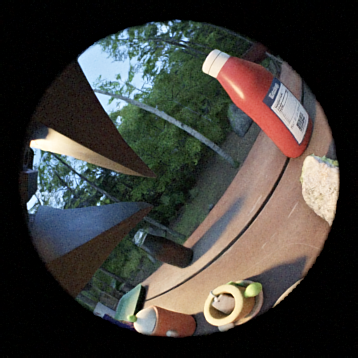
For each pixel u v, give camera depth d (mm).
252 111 110
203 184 3183
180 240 2354
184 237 2222
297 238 66
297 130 89
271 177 158
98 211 54
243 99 103
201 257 212
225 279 120
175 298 166
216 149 1805
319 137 68
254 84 84
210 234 242
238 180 260
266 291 55
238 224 180
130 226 54
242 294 57
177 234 2222
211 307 69
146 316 72
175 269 266
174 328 57
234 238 169
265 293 54
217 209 281
